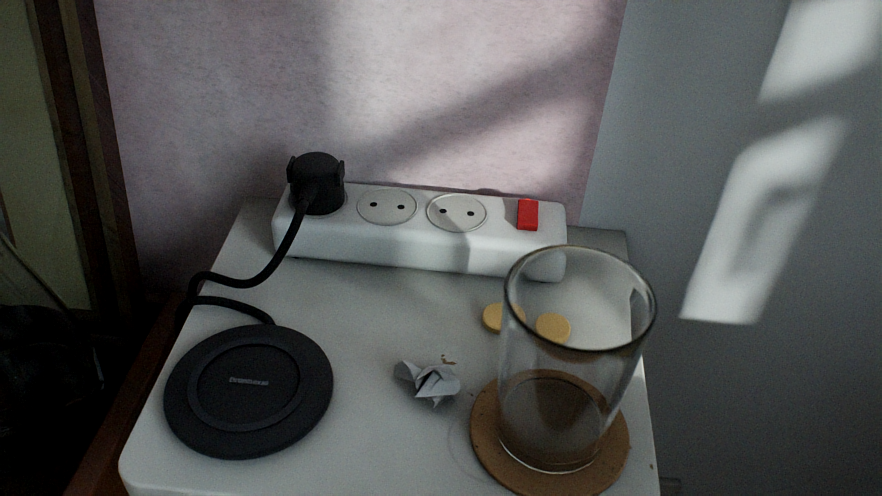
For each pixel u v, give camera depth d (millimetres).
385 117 515
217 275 490
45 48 462
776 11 443
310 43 485
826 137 495
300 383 424
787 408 678
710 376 659
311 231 496
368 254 504
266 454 394
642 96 488
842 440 701
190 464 394
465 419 424
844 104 478
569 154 521
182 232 604
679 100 487
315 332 469
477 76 488
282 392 421
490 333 475
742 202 535
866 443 700
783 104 482
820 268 568
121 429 505
